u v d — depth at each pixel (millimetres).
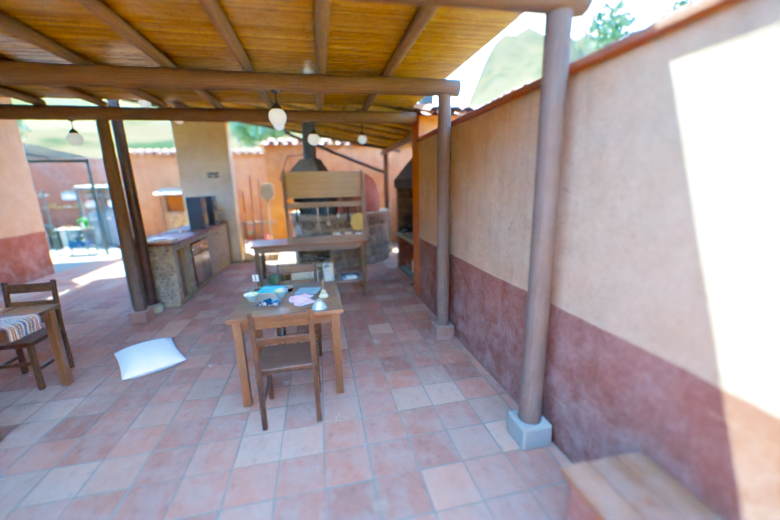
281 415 2572
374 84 3041
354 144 9149
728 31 1151
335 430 2399
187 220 7528
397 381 2977
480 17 2252
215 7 1886
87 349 3740
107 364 3403
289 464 2115
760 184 1097
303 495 1901
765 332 1112
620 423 1701
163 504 1868
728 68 1159
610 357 1732
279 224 9297
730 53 1150
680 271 1363
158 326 4324
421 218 4761
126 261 4265
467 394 2767
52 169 10481
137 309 4406
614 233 1655
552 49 1710
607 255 1705
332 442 2287
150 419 2567
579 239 1882
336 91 3026
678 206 1352
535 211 1921
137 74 2649
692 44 1261
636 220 1536
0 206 6209
